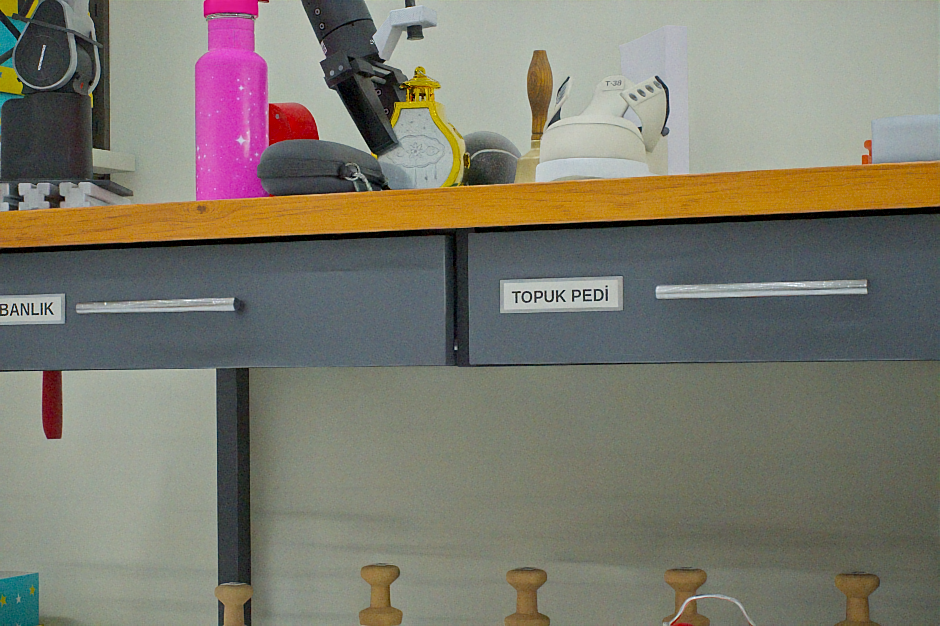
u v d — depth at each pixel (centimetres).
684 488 219.5
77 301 186.0
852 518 211.3
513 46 229.5
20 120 198.1
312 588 239.8
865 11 211.6
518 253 166.4
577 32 226.0
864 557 210.7
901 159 161.5
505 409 229.1
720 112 218.5
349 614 237.6
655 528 220.9
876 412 210.4
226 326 178.8
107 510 253.1
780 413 214.9
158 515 249.7
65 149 197.7
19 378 259.5
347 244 173.5
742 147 217.3
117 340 183.9
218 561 239.8
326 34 194.6
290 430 241.6
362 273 172.8
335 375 239.0
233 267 178.6
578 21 226.0
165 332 181.6
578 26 226.0
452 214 165.5
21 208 190.2
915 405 208.6
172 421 249.0
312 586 239.8
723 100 218.3
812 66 214.1
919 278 151.7
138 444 251.2
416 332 170.4
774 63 215.9
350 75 189.6
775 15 215.9
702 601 218.4
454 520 231.7
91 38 204.0
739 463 216.8
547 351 165.1
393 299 171.4
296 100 242.0
